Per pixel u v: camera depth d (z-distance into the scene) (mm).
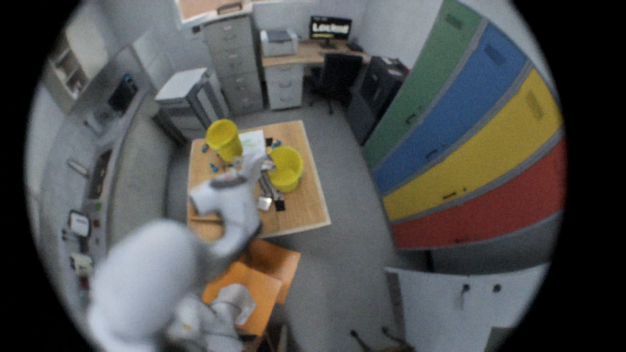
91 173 681
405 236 1171
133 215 895
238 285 589
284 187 748
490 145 393
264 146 964
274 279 621
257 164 526
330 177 1712
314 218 786
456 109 567
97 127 788
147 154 1220
